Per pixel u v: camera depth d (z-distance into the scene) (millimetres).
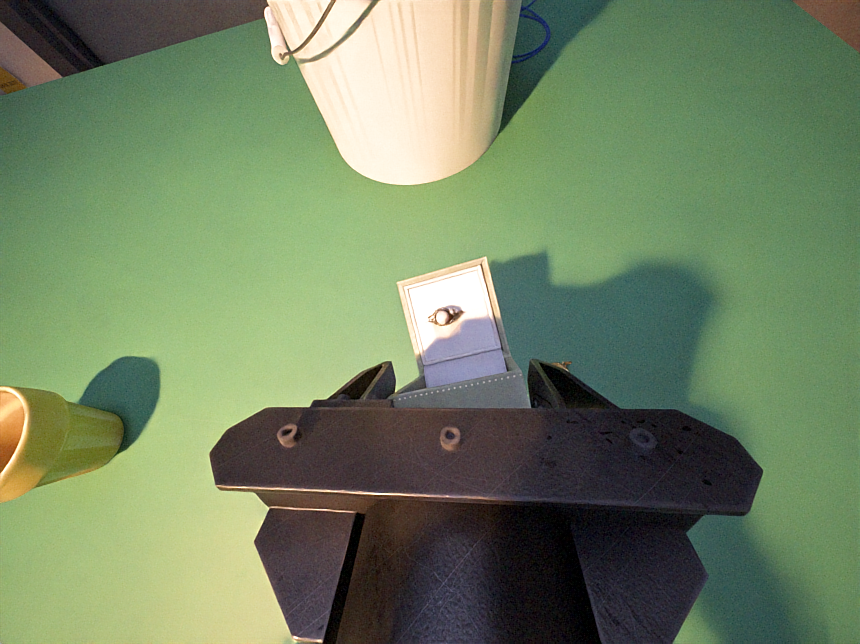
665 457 56
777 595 241
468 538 62
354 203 429
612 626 61
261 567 289
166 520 313
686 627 241
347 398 83
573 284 350
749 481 52
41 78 778
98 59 837
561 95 455
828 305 311
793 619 235
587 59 475
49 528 324
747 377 296
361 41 267
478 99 344
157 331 394
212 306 397
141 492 325
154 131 539
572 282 351
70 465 298
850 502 255
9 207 513
